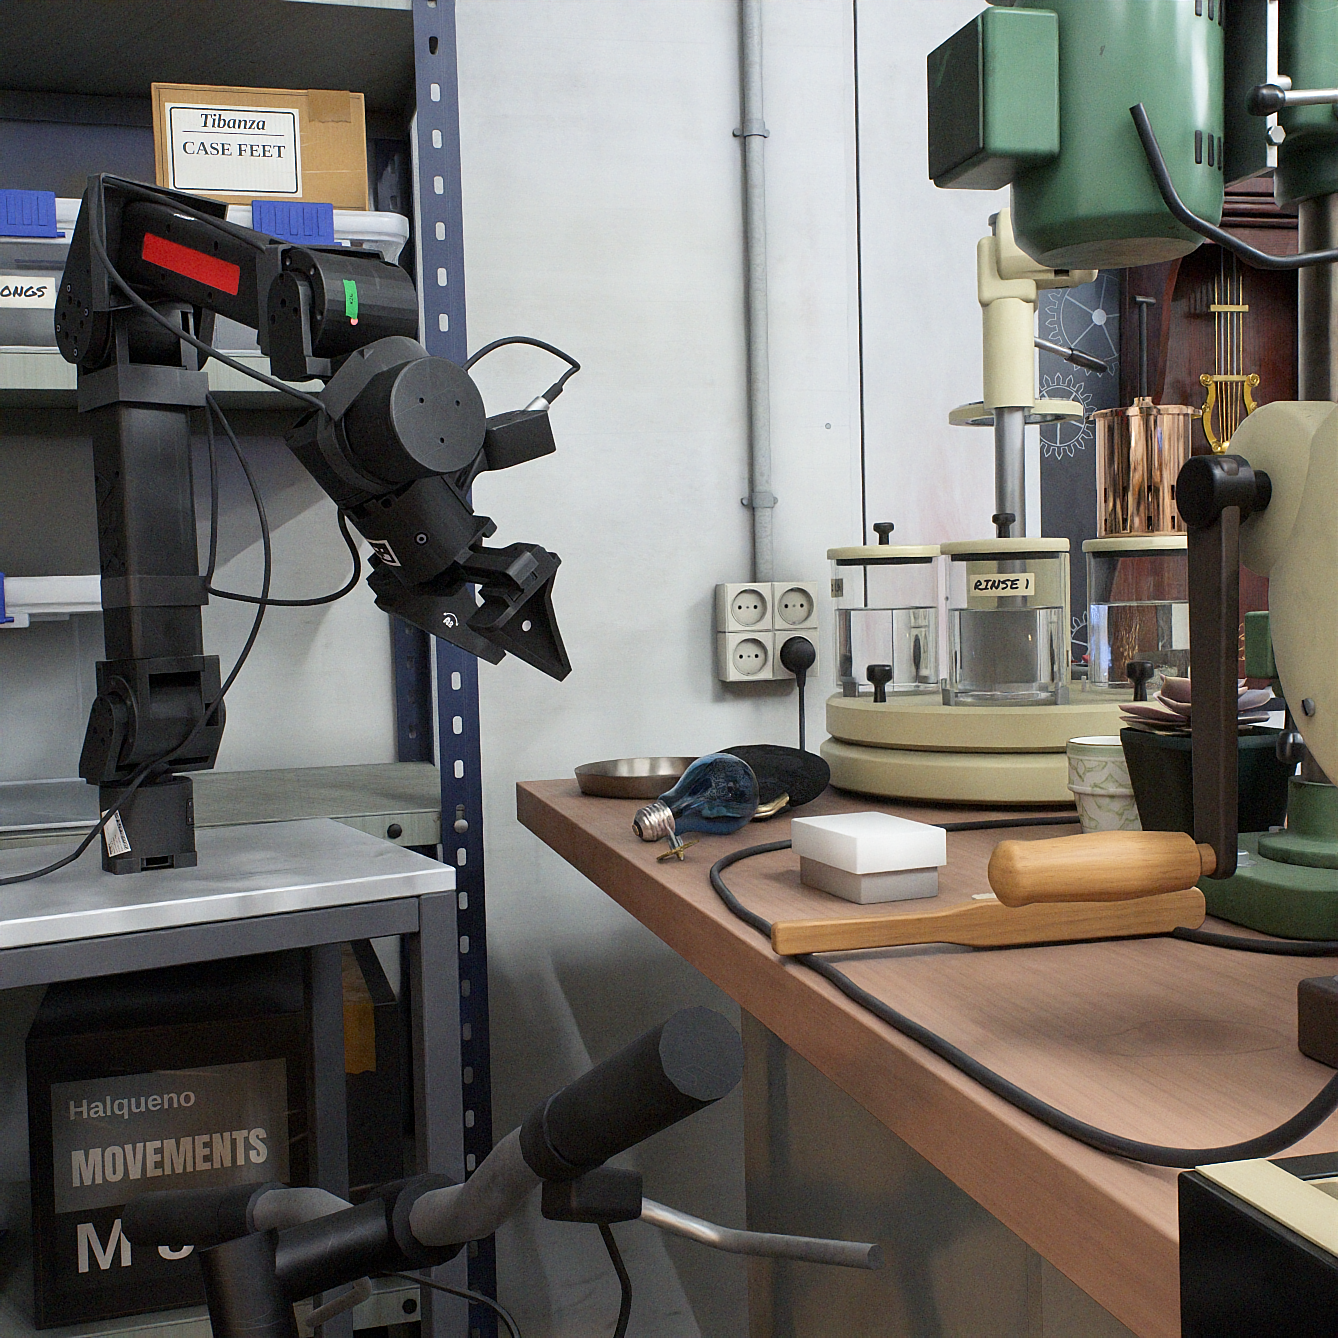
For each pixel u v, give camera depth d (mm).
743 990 837
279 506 1701
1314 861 845
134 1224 972
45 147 1628
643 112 1787
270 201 1307
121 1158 1325
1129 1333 899
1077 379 1940
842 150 1850
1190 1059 612
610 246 1783
